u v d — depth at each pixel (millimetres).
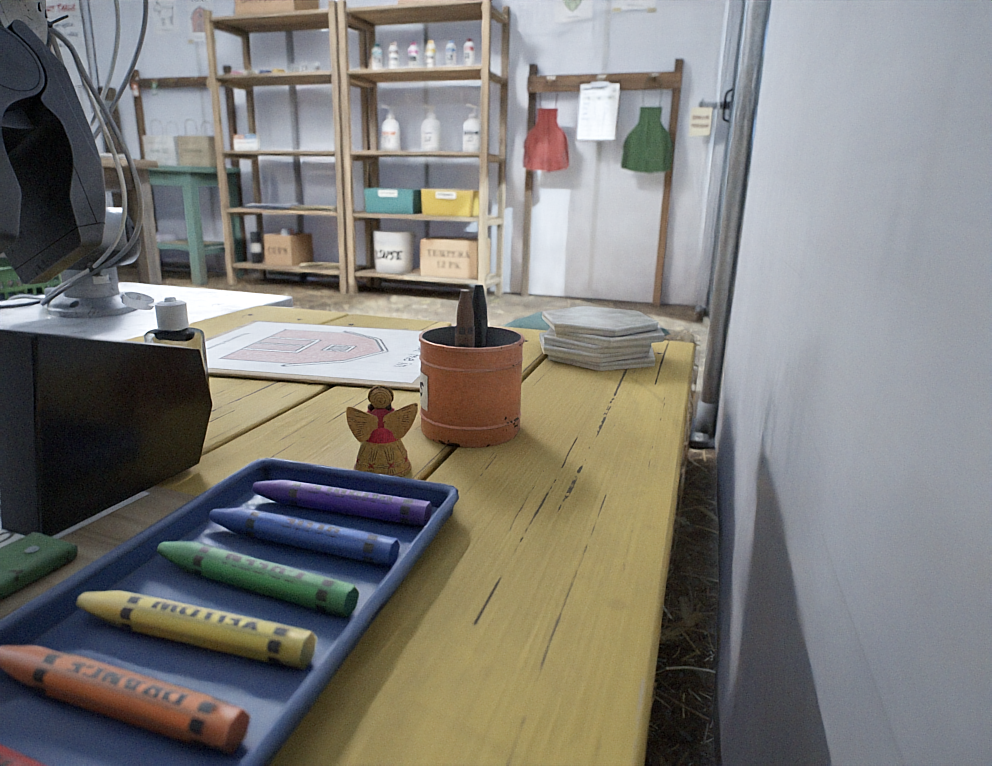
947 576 206
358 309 3678
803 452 466
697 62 3585
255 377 589
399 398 547
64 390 315
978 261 208
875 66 365
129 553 293
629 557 319
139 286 1098
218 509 328
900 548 248
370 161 4218
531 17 3793
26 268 382
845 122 436
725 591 970
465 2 3471
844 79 473
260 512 320
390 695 230
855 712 280
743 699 639
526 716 223
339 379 580
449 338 492
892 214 307
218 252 4535
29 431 307
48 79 362
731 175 1677
